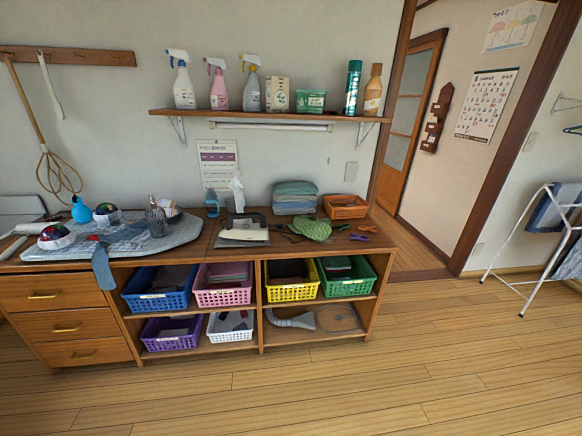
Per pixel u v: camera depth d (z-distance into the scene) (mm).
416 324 1576
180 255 965
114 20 948
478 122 1852
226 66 990
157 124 1151
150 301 1075
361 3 1041
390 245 1100
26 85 1002
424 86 2390
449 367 1320
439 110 2184
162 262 941
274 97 1036
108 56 988
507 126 1637
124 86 1058
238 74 1102
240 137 1236
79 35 953
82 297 980
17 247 930
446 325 1576
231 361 1305
